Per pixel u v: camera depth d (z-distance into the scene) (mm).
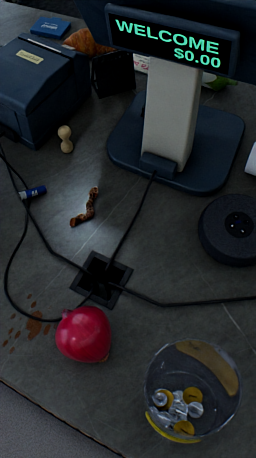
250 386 477
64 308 614
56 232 719
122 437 460
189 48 588
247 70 670
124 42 654
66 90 873
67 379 531
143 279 629
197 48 580
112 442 457
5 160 811
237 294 580
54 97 847
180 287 607
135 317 585
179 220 697
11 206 774
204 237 633
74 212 745
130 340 560
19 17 1252
